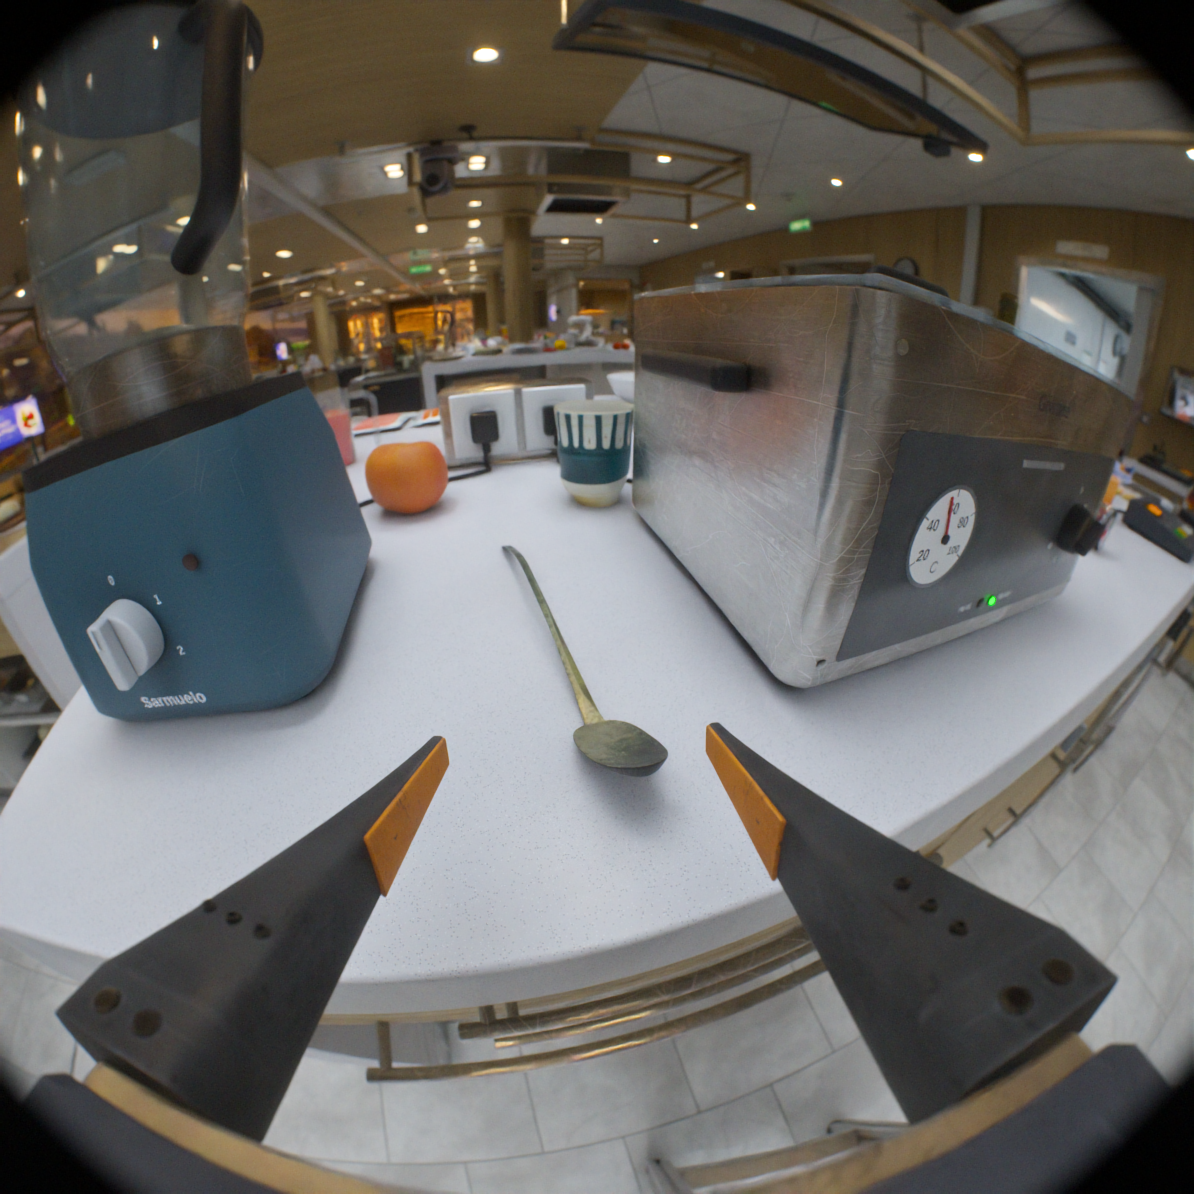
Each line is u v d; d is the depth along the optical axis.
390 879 0.084
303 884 0.060
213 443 0.156
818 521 0.177
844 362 0.142
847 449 0.155
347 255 4.607
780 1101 0.490
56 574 0.134
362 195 2.612
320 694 0.235
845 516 0.167
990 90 0.784
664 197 3.662
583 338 6.587
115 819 0.142
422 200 2.820
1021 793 0.566
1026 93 0.595
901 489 0.163
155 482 0.142
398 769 0.112
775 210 3.680
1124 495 0.653
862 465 0.155
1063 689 0.210
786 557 0.204
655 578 0.338
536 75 1.307
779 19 0.832
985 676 0.231
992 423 0.157
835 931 0.056
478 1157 0.416
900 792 0.173
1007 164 1.314
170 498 0.146
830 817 0.077
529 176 2.208
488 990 0.139
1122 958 0.449
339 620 0.251
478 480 0.540
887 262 3.180
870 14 0.649
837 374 0.147
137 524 0.144
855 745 0.200
